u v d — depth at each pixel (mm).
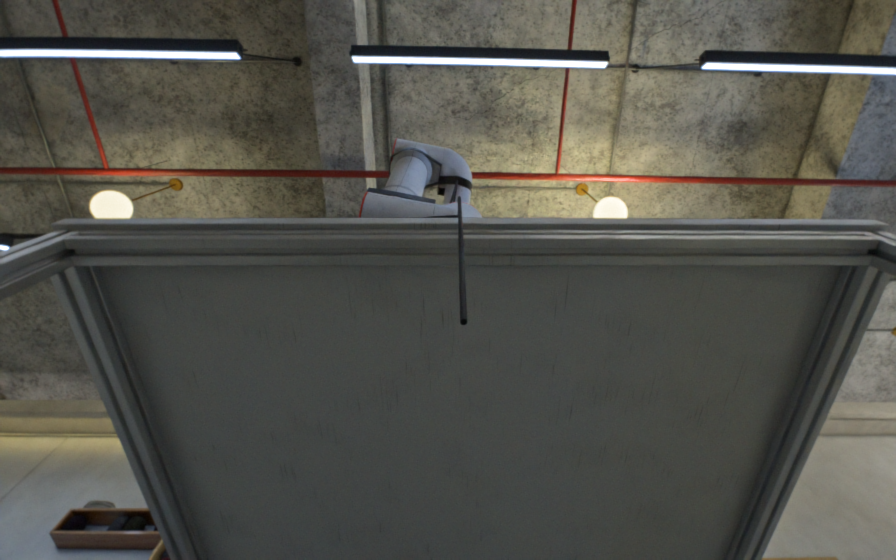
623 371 820
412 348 791
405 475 924
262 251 672
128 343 778
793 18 2794
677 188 3248
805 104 3014
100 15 2728
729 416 871
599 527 1004
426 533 1002
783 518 3134
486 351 796
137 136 3033
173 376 809
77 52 1758
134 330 767
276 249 671
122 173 2704
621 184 3230
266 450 889
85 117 2976
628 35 2823
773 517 934
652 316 772
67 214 3255
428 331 777
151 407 839
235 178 3166
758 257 678
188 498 944
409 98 2963
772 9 2772
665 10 2766
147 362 795
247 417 852
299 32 2787
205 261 666
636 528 1008
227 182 3177
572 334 784
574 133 3075
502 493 951
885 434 3904
